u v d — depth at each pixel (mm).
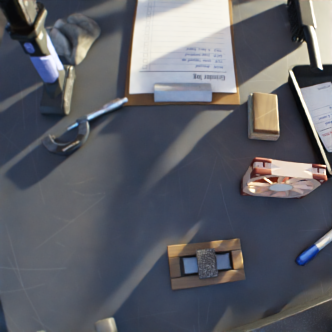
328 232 565
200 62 546
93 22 459
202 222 481
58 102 391
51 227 371
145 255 428
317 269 548
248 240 507
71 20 415
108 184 427
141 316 402
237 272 465
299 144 600
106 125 445
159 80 501
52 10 432
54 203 381
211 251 442
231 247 471
